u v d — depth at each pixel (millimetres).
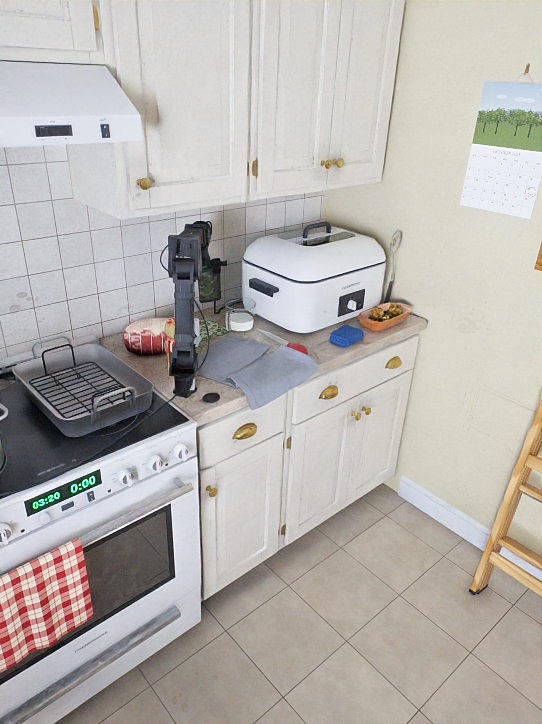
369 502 2605
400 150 2123
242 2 1507
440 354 2255
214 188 1671
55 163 1654
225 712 1747
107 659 1625
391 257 2299
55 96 1213
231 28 1518
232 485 1812
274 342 1996
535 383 1985
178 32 1425
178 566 1721
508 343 2018
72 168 1670
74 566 1351
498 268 1964
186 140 1552
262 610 2071
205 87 1530
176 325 1594
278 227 2343
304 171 1885
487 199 1916
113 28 1330
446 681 1861
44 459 1359
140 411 1538
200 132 1572
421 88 1989
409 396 2444
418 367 2359
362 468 2368
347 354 1941
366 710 1768
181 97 1495
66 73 1272
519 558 2241
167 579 1709
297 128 1797
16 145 1149
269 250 2031
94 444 1418
